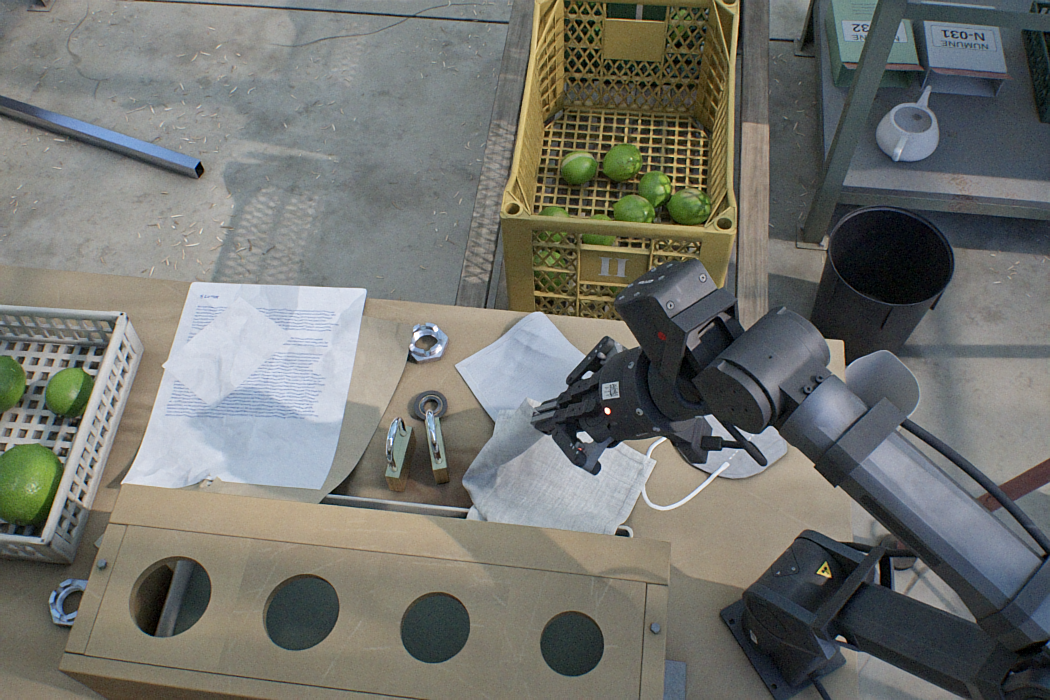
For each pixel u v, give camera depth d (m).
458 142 2.471
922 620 0.747
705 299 0.706
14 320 1.192
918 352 2.124
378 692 0.826
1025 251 2.251
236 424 1.110
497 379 1.129
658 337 0.728
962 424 2.034
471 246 1.868
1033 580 0.604
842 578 0.856
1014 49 2.306
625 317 0.737
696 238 1.510
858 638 0.786
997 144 2.156
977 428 2.028
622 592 0.863
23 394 1.133
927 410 2.052
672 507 1.045
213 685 0.833
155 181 2.432
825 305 2.024
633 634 0.844
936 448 0.648
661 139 1.980
